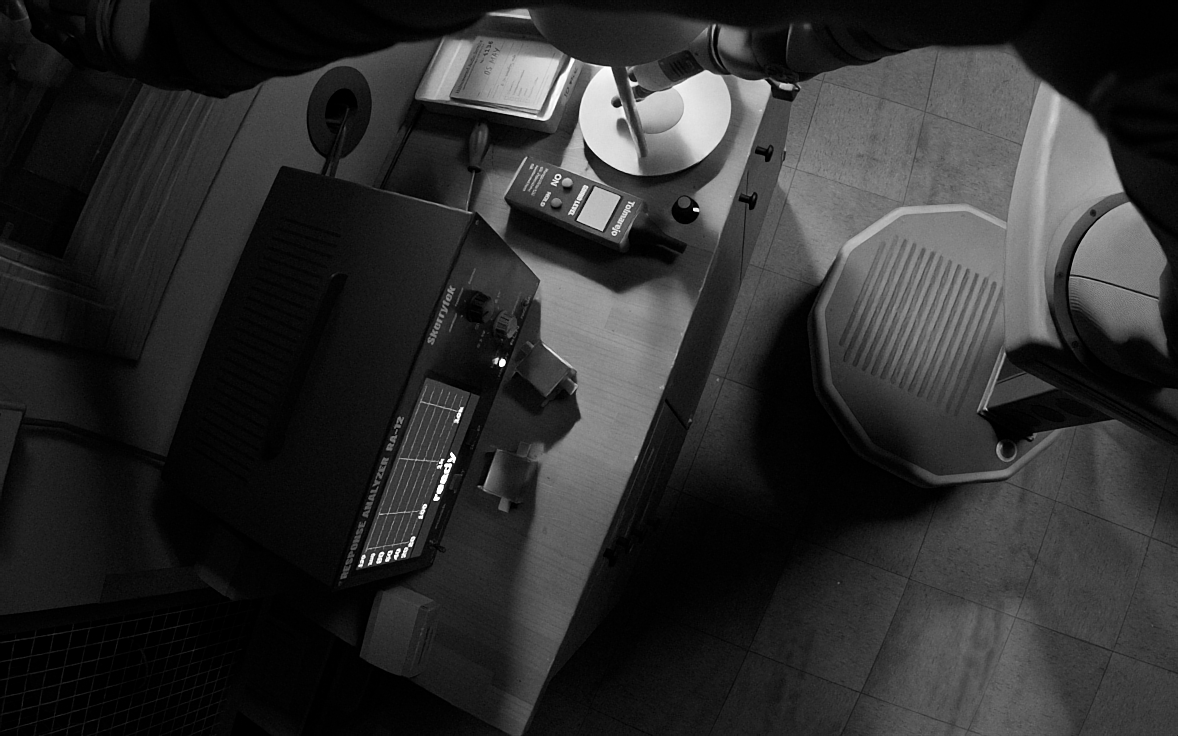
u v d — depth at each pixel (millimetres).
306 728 1278
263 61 207
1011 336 519
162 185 540
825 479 1460
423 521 653
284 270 591
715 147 732
